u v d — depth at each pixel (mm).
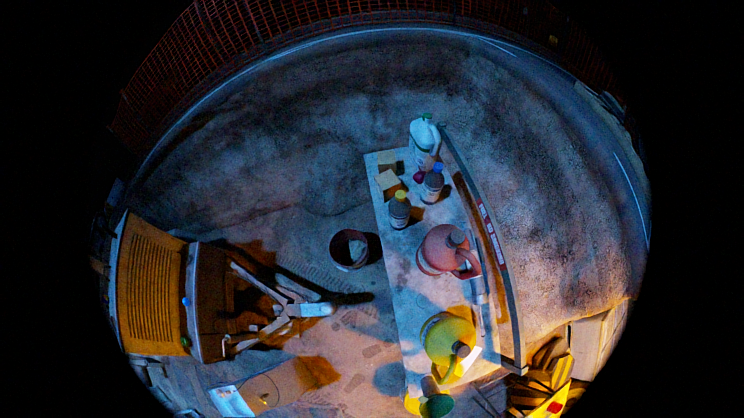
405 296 628
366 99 1334
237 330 1286
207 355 562
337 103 1340
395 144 1625
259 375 655
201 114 967
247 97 1041
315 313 909
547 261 655
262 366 1100
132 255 384
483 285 546
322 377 1059
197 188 1555
